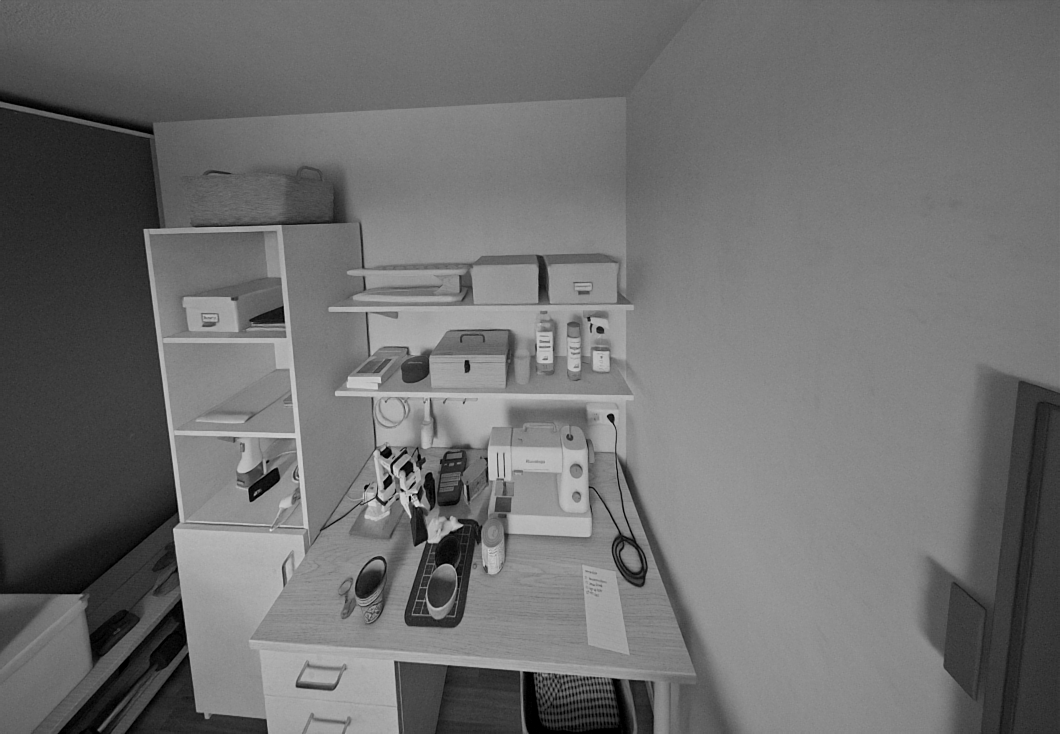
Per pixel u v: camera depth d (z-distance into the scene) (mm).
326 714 673
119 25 606
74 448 968
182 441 870
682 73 666
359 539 860
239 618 861
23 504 870
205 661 882
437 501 957
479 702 939
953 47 243
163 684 995
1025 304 211
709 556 606
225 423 874
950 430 250
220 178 825
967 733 244
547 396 893
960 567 246
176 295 864
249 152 1158
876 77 297
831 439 351
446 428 1194
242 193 825
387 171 1126
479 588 738
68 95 916
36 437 895
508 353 1027
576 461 857
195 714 932
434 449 1189
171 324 850
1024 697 208
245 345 1068
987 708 225
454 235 1128
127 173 1112
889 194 289
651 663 607
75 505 968
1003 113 218
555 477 975
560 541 840
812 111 364
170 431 849
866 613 318
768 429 445
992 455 228
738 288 502
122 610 894
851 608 333
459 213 1120
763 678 467
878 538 305
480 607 702
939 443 257
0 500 833
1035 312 207
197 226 856
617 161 1066
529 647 635
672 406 752
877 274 300
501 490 933
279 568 838
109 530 1043
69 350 963
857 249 318
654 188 829
